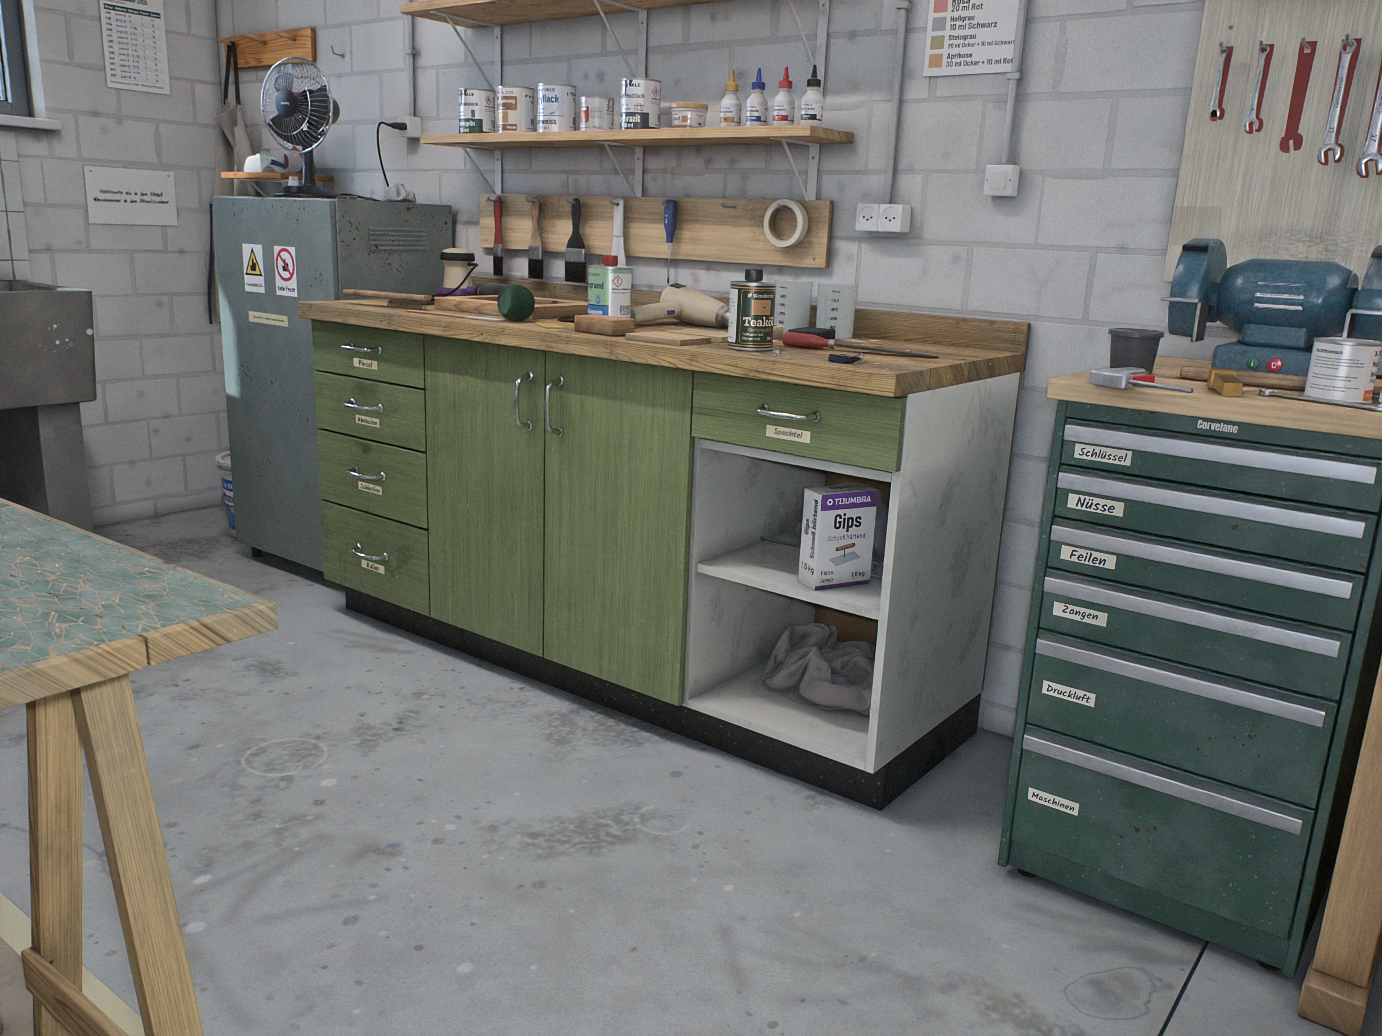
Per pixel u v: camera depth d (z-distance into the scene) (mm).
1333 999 1570
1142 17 2042
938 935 1760
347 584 2969
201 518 3962
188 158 3814
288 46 3553
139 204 3707
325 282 2982
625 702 2504
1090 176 2149
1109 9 2073
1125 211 2123
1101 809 1789
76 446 3255
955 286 2359
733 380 2072
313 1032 1495
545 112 2775
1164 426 1622
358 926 1722
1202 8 1981
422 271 3190
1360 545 1494
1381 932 1716
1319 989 1580
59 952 1216
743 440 2084
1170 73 2031
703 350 2060
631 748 2348
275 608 918
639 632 2342
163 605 899
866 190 2443
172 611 886
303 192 3237
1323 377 1539
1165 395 1575
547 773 2226
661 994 1597
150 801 1048
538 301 2834
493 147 3059
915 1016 1574
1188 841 1712
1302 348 1772
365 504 2852
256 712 2444
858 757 2093
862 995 1613
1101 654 1710
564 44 2886
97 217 3609
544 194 3027
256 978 1595
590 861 1924
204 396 4027
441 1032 1505
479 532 2598
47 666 775
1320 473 1477
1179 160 2049
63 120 3477
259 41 3601
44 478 3205
